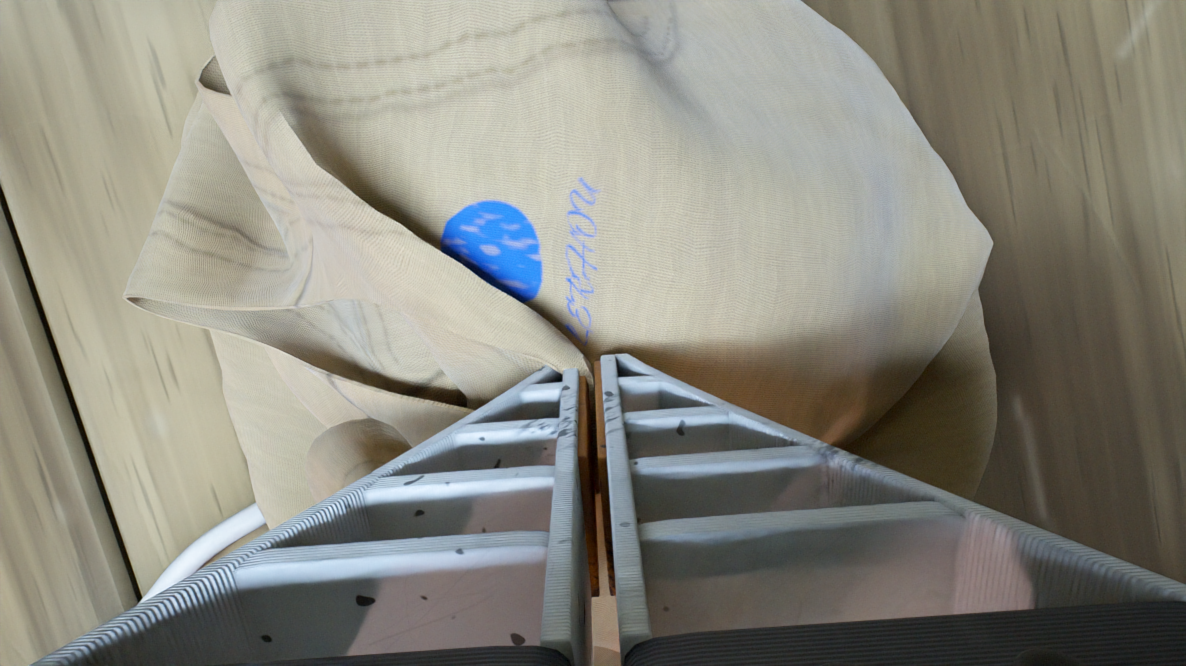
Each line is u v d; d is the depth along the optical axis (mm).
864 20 178
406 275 111
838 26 178
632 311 117
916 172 161
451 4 114
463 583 63
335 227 112
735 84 136
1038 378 189
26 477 189
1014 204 183
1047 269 185
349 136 119
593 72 111
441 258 109
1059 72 180
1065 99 181
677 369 121
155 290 151
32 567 192
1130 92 180
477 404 129
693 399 92
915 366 164
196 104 169
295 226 151
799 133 134
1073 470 192
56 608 193
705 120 122
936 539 62
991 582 61
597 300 117
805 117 138
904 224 156
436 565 63
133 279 153
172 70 178
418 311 114
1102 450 191
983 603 62
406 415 132
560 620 52
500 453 87
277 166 112
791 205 123
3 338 185
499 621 65
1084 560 53
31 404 187
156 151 180
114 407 187
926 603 64
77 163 180
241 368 177
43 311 189
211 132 162
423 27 116
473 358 122
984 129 181
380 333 139
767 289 121
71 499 190
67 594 193
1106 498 193
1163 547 195
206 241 160
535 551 62
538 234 115
